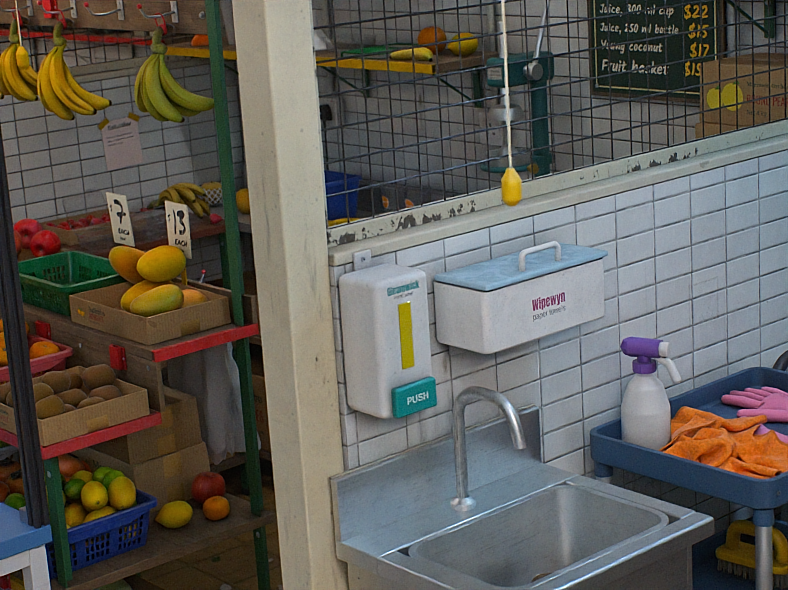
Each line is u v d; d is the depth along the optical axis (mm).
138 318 3378
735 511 3182
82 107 3675
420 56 4221
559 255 2576
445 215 2612
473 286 2479
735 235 3053
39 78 3714
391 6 4663
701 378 3050
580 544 2652
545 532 2642
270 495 5069
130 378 3422
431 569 2377
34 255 3949
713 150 3034
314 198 2397
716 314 3051
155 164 5151
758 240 3102
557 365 2783
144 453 3609
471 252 2609
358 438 2509
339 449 2501
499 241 2647
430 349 2582
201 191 4937
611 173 2857
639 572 2446
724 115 3564
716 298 3044
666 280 2940
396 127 4757
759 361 3161
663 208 2905
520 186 2014
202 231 4795
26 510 3046
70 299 3582
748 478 2542
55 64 3674
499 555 2578
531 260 2594
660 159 2938
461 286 2511
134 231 4832
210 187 5102
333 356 2465
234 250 3431
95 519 3352
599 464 2794
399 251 2508
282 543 2544
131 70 5041
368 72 4800
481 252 2624
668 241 2928
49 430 3200
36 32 5846
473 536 2541
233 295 3470
